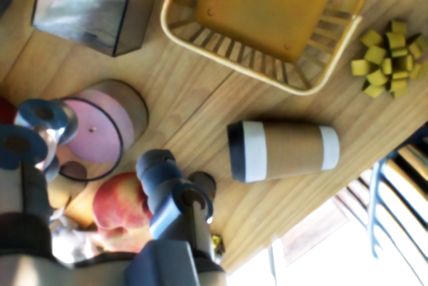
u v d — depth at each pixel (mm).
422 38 305
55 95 371
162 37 340
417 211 515
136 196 335
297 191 394
